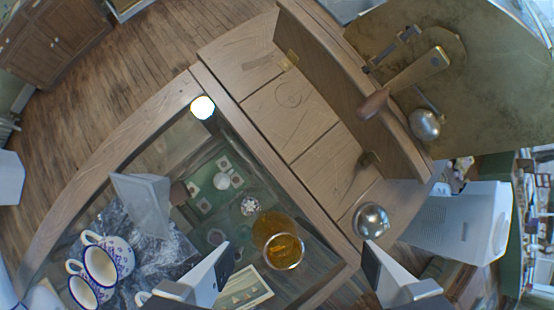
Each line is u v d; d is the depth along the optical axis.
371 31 0.262
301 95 0.432
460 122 0.224
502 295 1.784
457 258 0.615
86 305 0.218
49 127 1.032
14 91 0.755
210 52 0.411
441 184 0.983
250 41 0.429
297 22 0.314
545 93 0.082
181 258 0.349
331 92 0.399
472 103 0.190
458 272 1.037
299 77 0.437
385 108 0.314
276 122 0.416
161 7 1.326
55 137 1.042
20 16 0.354
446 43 0.161
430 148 0.310
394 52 0.255
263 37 0.436
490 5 0.095
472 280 0.883
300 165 0.414
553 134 0.086
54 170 1.014
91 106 1.143
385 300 0.081
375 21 0.243
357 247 0.413
